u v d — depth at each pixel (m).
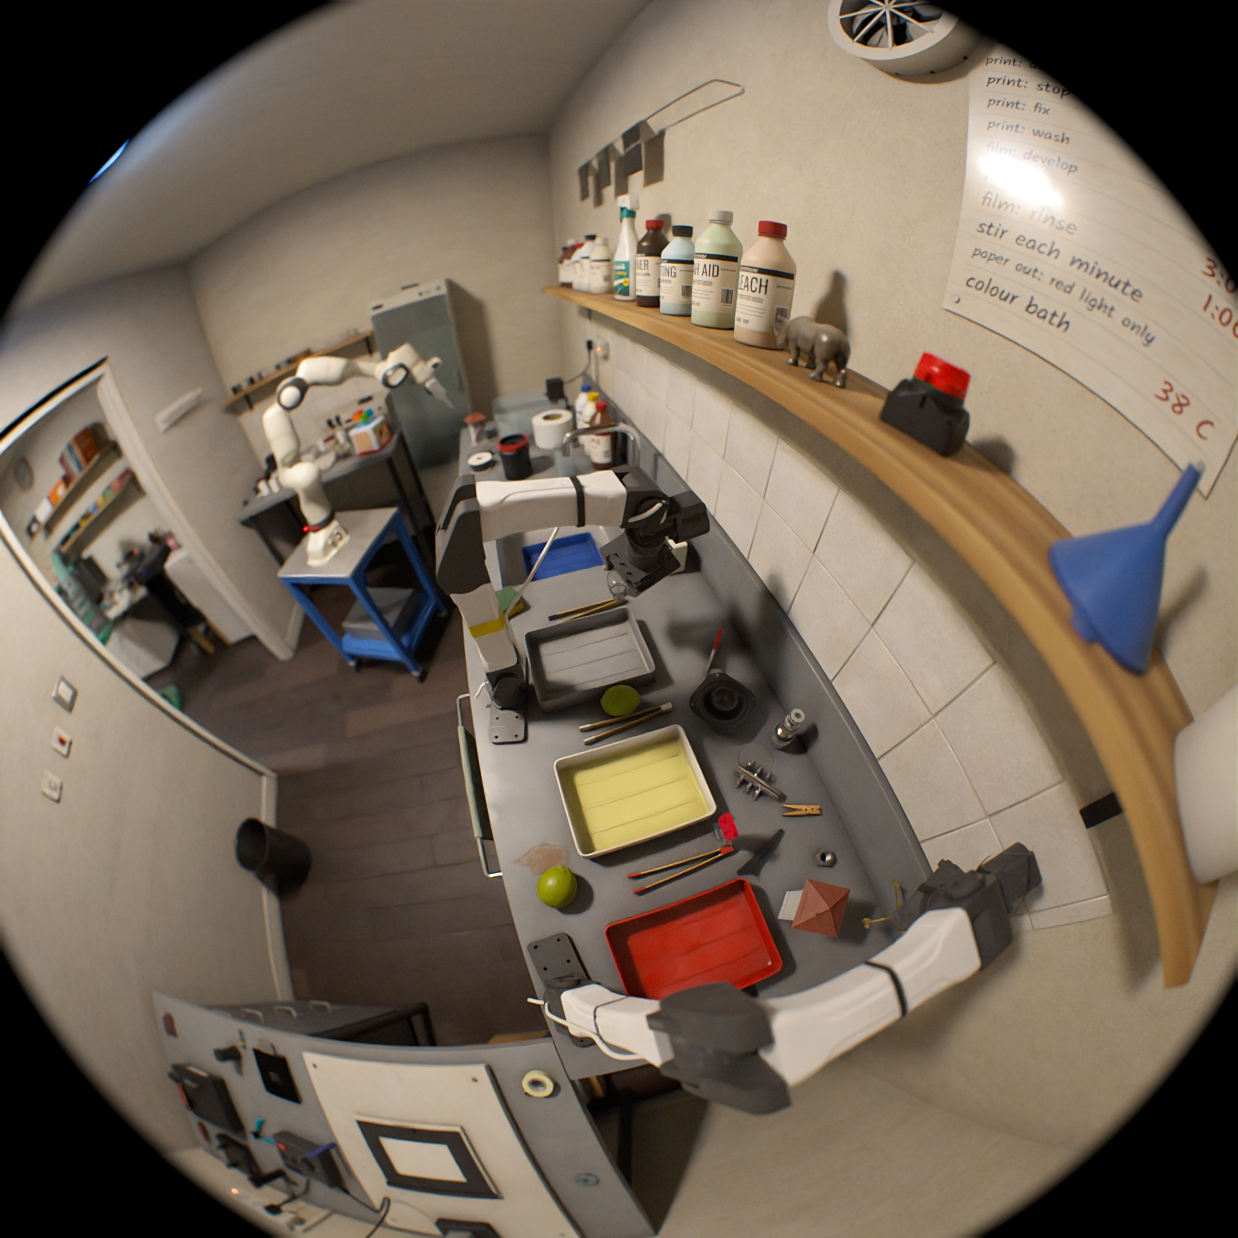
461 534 0.416
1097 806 0.169
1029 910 0.226
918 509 0.208
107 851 0.333
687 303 0.510
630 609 0.857
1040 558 0.162
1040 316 0.128
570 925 0.525
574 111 0.568
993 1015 0.220
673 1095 0.735
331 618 2.093
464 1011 0.948
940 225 0.157
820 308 0.369
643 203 0.596
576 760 0.681
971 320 0.198
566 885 0.525
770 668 0.773
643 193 0.571
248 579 1.559
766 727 0.738
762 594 0.735
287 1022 0.486
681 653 0.845
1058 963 0.156
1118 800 0.145
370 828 1.372
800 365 0.350
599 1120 0.638
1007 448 0.228
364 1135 0.202
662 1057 0.206
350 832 1.348
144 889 0.421
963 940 0.168
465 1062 0.402
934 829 0.406
